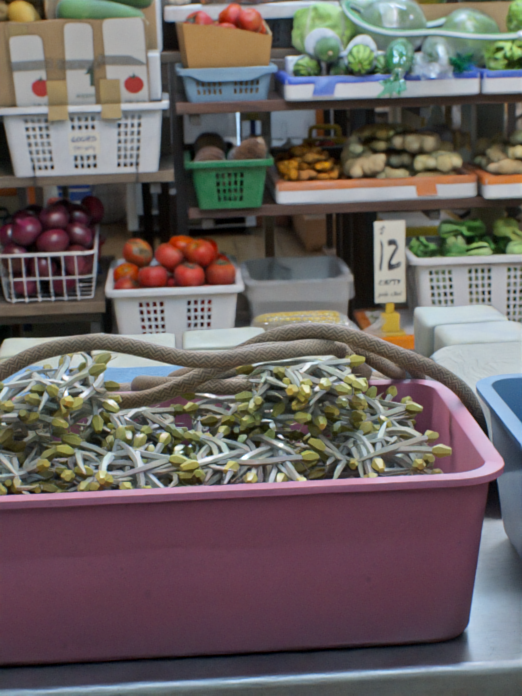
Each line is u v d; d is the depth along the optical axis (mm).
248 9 3445
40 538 796
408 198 3560
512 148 3594
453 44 3666
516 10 3618
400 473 834
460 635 846
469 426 886
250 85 3480
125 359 1211
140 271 3476
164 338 1284
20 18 3336
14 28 3321
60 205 3572
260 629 822
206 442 864
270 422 918
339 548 809
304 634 825
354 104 3476
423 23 3639
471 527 815
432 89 3443
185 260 3518
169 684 801
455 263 3514
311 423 950
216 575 810
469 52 3660
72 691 798
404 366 984
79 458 827
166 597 812
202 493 787
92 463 844
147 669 816
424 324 1287
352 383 849
